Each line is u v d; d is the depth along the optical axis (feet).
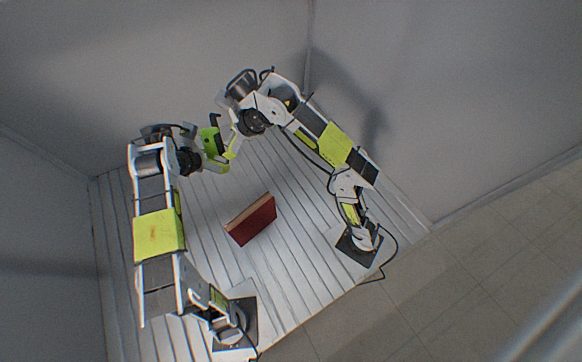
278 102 1.284
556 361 0.220
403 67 2.223
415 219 2.888
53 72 2.152
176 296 1.039
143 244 1.119
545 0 1.268
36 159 2.536
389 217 2.876
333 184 1.709
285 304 2.374
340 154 1.431
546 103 1.451
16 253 1.840
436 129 2.211
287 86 1.374
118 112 2.744
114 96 2.585
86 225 2.787
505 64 1.541
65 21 1.937
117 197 3.086
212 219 2.895
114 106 2.667
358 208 2.135
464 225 5.368
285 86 1.383
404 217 2.874
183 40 2.508
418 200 2.875
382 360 4.050
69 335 1.925
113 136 2.944
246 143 3.573
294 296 2.413
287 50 3.297
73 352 1.888
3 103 2.139
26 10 1.784
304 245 2.701
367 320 4.376
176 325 2.288
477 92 1.762
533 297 4.546
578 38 1.227
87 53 2.173
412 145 2.561
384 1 2.091
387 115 2.689
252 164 3.352
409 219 2.858
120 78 2.477
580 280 0.297
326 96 3.658
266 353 4.126
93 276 2.495
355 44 2.630
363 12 2.341
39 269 1.956
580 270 0.313
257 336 2.152
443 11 1.719
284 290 2.445
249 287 2.412
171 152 1.394
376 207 2.953
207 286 1.435
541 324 0.271
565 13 1.228
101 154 3.051
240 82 1.378
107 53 2.252
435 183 2.517
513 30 1.433
